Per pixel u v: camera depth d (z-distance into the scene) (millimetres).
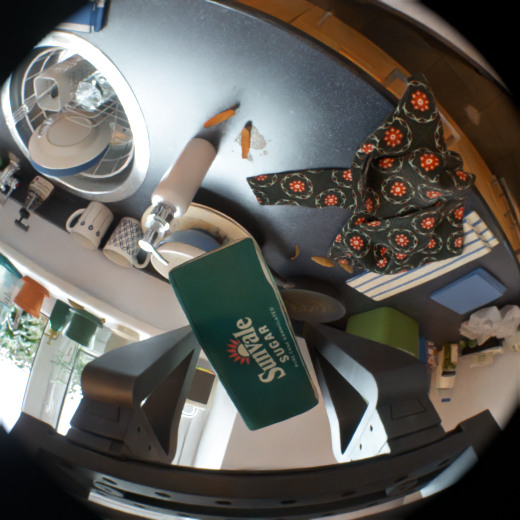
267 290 112
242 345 112
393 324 619
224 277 111
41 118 455
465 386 769
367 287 575
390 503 656
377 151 262
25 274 568
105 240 630
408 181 293
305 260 568
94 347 725
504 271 393
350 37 491
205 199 481
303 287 593
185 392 107
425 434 50
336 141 315
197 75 274
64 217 594
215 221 482
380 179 317
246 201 460
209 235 543
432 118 225
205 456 644
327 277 604
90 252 617
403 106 228
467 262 417
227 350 112
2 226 503
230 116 316
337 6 660
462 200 307
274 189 414
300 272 615
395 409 61
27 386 556
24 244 528
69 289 530
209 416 770
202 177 352
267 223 496
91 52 242
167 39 231
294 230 493
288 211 454
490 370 689
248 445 598
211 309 111
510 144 806
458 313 589
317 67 236
